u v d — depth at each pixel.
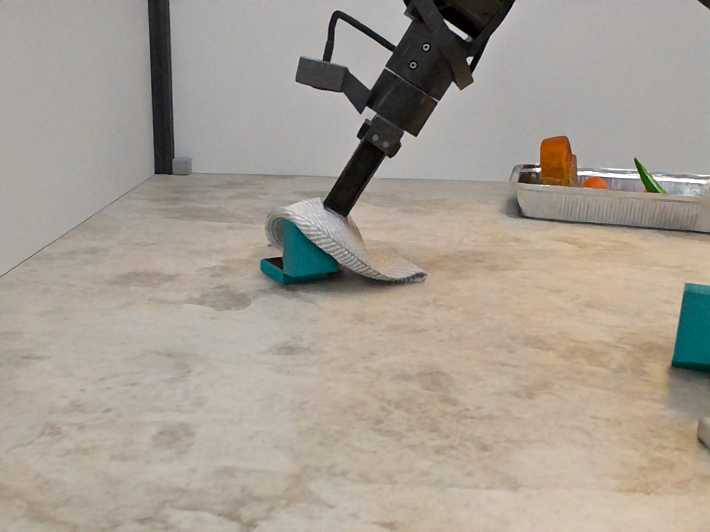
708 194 1.112
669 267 0.780
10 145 0.677
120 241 0.803
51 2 0.771
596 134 1.317
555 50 1.273
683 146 1.331
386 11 1.242
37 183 0.743
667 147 1.330
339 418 0.422
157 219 0.919
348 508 0.337
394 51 0.628
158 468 0.363
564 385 0.477
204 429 0.403
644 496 0.355
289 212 0.632
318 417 0.422
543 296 0.663
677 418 0.437
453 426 0.417
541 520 0.333
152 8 1.194
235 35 1.240
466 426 0.418
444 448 0.393
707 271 0.769
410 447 0.392
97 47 0.931
